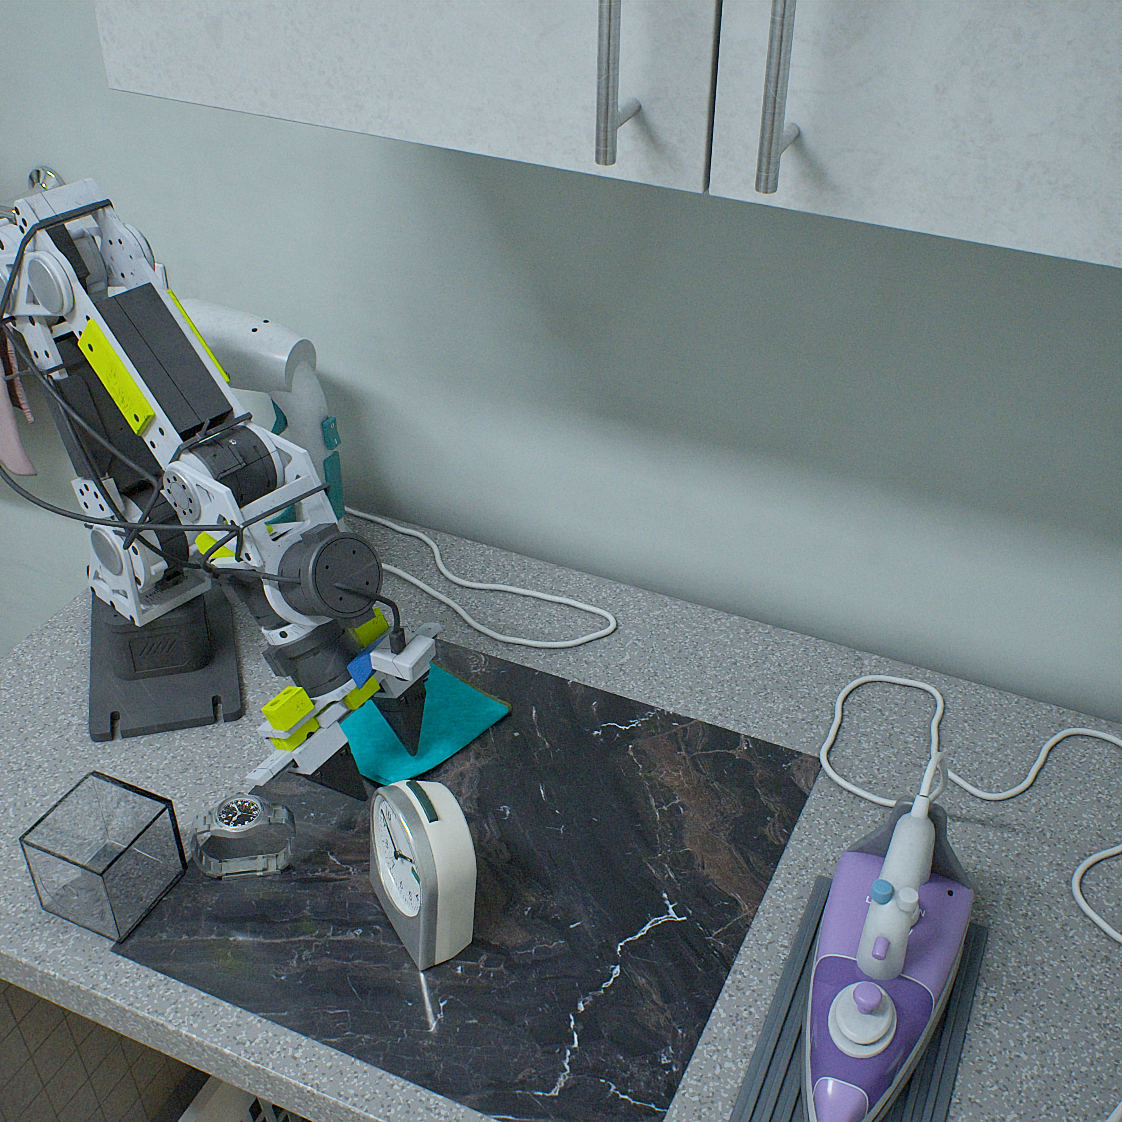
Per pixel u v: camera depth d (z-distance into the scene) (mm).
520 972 1019
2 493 1780
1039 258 1062
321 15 855
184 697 1240
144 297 1059
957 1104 937
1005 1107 935
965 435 1167
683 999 1001
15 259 1054
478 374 1351
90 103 1375
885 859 946
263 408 1500
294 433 1325
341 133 1269
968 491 1194
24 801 1153
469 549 1438
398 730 1162
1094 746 1211
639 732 1221
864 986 900
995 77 709
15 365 1544
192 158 1358
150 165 1385
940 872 1016
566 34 794
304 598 1005
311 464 1043
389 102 868
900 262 1110
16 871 1094
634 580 1408
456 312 1322
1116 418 1104
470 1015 990
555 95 817
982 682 1294
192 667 1265
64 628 1333
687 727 1227
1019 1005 1000
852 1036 893
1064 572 1196
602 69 749
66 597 1844
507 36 810
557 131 829
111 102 1363
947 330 1124
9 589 1890
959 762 1195
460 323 1327
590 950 1035
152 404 1031
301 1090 948
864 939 927
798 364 1198
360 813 1143
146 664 1252
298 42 872
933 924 977
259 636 1325
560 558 1434
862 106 745
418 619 1346
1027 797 1163
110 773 1180
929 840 956
